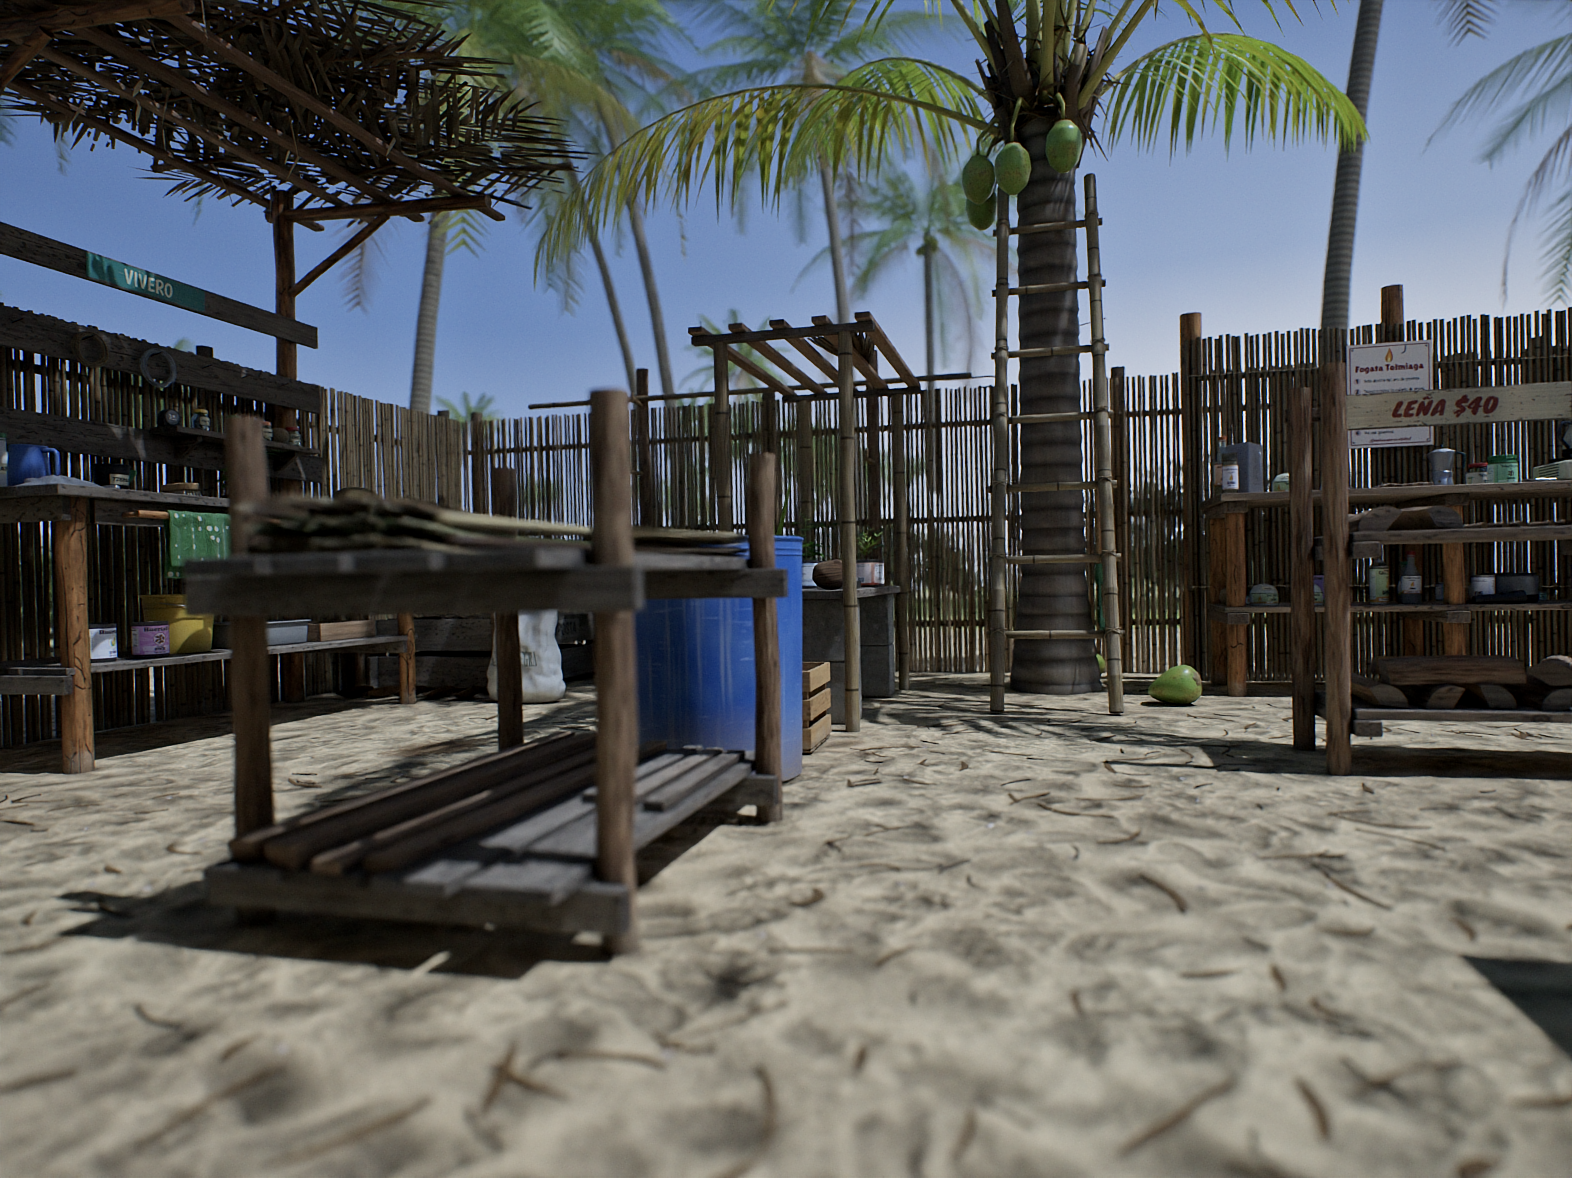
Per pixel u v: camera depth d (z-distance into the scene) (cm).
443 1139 91.4
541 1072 103.7
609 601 130.4
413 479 543.1
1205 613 483.8
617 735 134.1
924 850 184.2
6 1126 95.0
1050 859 176.3
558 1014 117.3
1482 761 255.6
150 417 386.5
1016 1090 98.0
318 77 344.0
